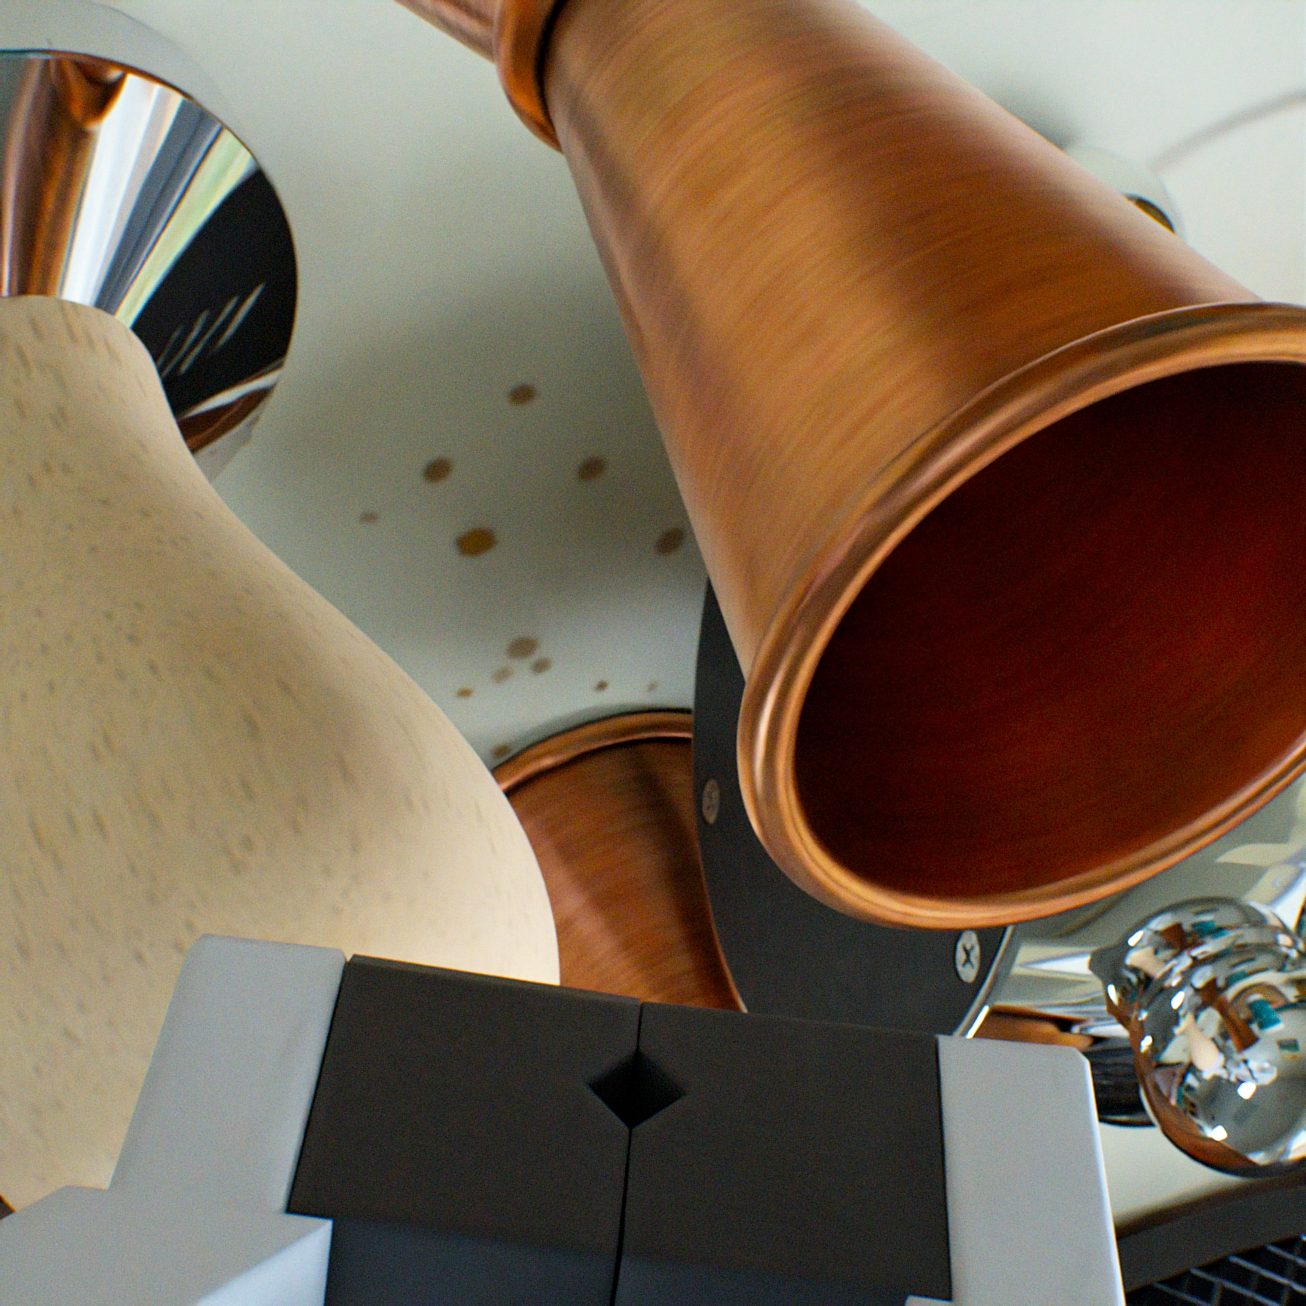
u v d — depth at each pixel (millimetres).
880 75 212
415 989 107
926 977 298
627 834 355
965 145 204
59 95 265
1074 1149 104
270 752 221
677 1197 99
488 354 319
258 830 217
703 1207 98
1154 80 331
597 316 322
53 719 226
